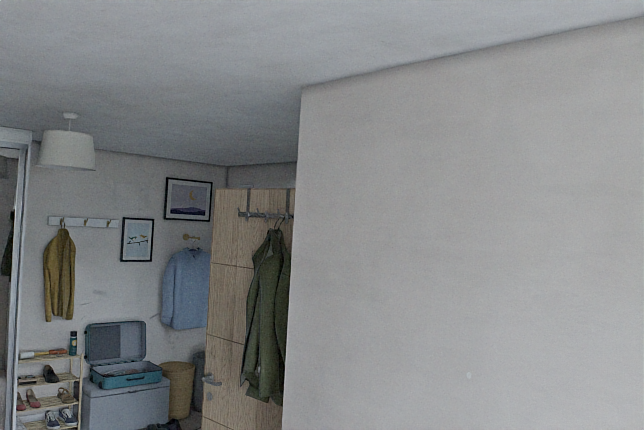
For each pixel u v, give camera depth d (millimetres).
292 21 1490
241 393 2717
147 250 5088
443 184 1690
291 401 2152
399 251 1802
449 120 1687
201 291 5312
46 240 4493
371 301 1878
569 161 1407
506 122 1545
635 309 1269
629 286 1282
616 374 1290
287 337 2191
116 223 4881
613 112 1331
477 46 1598
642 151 1277
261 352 2390
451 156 1675
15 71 2178
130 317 5004
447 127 1691
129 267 4988
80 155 2983
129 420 4551
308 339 2100
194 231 5435
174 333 5310
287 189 2577
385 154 1870
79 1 1414
